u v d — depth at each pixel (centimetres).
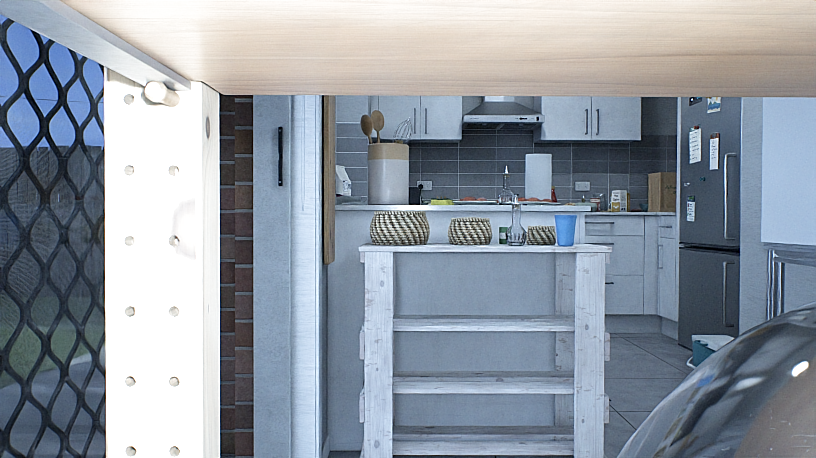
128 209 30.3
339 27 21.3
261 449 206.2
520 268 239.8
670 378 351.5
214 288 32.6
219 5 19.1
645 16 20.0
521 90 31.7
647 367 376.9
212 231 32.2
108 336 30.4
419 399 240.5
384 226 215.3
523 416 240.9
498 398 240.7
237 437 209.6
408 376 227.4
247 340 209.1
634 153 541.9
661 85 30.4
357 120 479.0
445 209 237.1
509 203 256.5
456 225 221.7
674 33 21.9
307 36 22.4
